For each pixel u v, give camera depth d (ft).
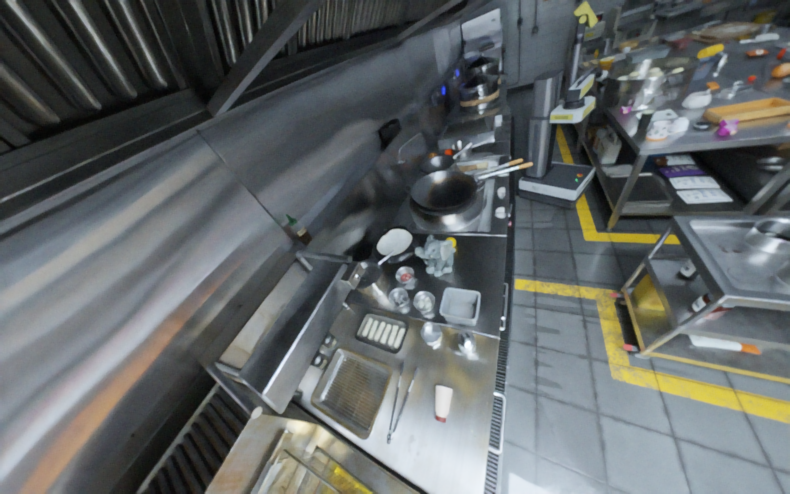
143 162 1.978
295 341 1.822
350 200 4.214
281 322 2.033
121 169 1.854
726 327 2.618
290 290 3.117
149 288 2.056
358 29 3.928
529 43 14.506
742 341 2.475
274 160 3.190
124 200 1.882
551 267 5.721
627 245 5.335
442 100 9.285
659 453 2.959
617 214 5.374
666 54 6.515
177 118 1.969
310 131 3.738
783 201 3.789
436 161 6.477
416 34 6.977
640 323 3.750
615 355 3.960
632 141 4.465
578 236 6.053
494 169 5.533
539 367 4.303
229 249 2.710
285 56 2.760
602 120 8.055
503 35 14.749
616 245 5.447
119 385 1.875
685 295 3.030
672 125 3.945
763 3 8.988
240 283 2.843
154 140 1.856
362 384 2.951
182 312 2.296
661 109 4.828
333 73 4.123
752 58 4.961
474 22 13.447
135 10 1.396
